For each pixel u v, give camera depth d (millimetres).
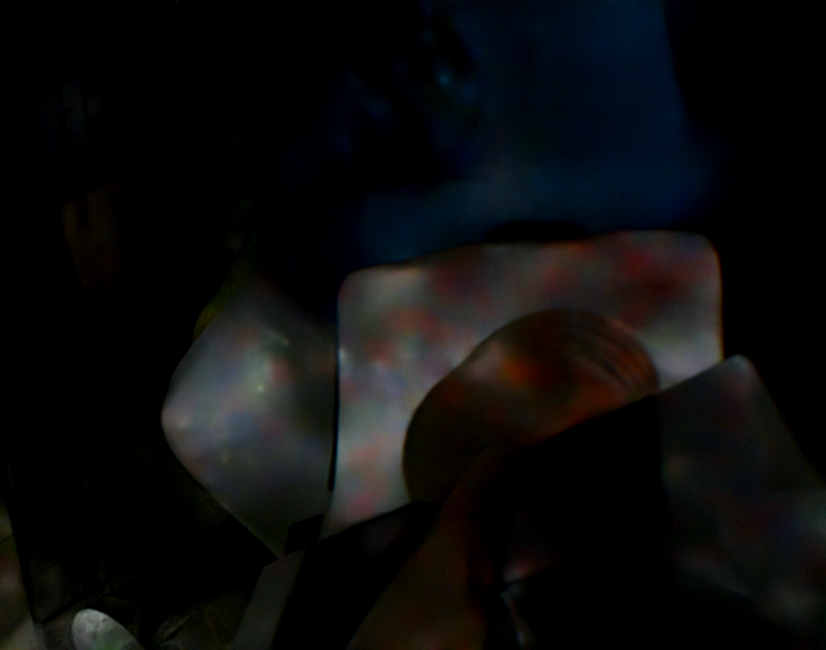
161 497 754
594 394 73
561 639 55
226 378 227
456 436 80
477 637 50
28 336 688
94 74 375
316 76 351
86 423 776
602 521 51
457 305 160
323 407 220
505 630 73
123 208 548
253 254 508
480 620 51
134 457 753
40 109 365
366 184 388
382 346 165
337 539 72
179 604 645
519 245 159
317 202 378
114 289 584
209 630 645
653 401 57
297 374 219
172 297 612
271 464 229
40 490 777
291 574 73
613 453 55
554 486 57
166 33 388
